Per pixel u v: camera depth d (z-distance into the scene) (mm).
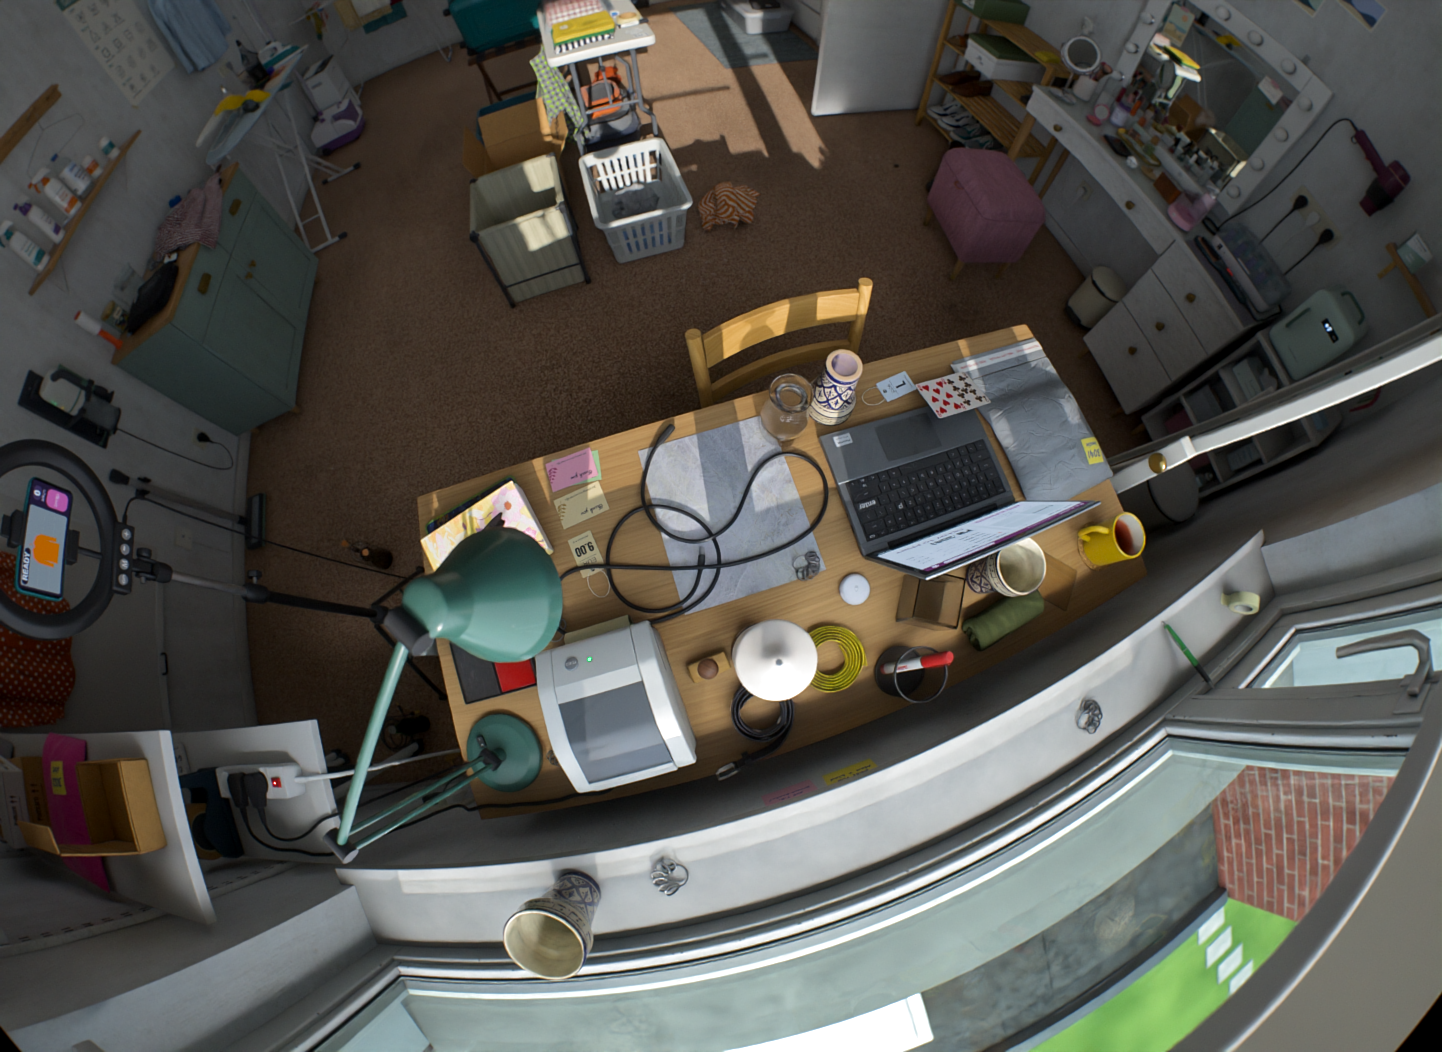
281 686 1371
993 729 510
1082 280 1885
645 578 774
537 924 385
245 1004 179
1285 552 499
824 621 742
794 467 830
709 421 864
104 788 265
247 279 1427
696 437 853
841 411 814
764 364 1028
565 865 472
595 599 765
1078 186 1705
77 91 563
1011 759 494
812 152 2179
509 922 342
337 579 1517
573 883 435
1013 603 690
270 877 432
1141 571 732
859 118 2302
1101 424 1629
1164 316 1213
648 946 410
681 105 2370
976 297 1841
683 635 742
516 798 653
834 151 2183
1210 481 1395
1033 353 895
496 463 1651
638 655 617
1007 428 810
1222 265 953
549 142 2014
